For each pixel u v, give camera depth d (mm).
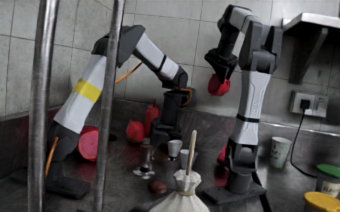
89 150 803
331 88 1055
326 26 784
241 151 688
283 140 1024
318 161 1071
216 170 880
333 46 1033
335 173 698
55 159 576
